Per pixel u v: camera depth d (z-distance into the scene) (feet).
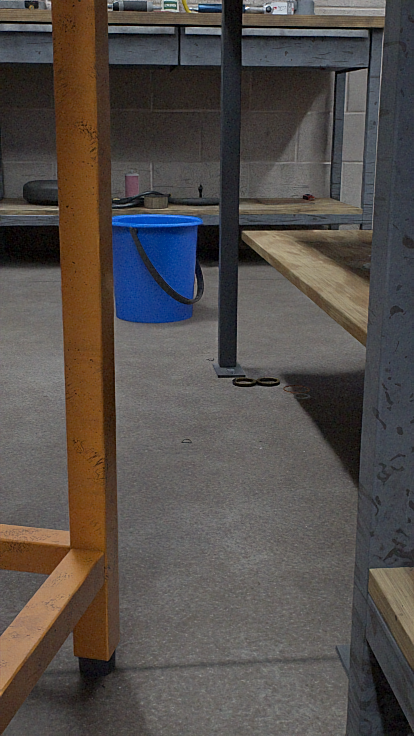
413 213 1.926
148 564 3.683
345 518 4.124
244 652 3.078
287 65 10.524
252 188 12.721
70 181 2.534
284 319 8.292
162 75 12.216
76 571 2.677
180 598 3.422
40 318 8.261
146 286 8.000
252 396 5.951
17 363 6.722
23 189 11.325
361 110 12.598
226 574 3.606
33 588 3.490
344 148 12.708
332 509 4.219
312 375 6.457
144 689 2.875
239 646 3.113
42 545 2.855
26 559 2.881
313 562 3.710
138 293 8.036
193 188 12.639
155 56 10.353
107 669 2.938
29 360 6.809
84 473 2.753
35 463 4.761
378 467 2.069
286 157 12.659
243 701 2.819
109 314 2.687
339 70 11.966
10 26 10.042
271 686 2.895
